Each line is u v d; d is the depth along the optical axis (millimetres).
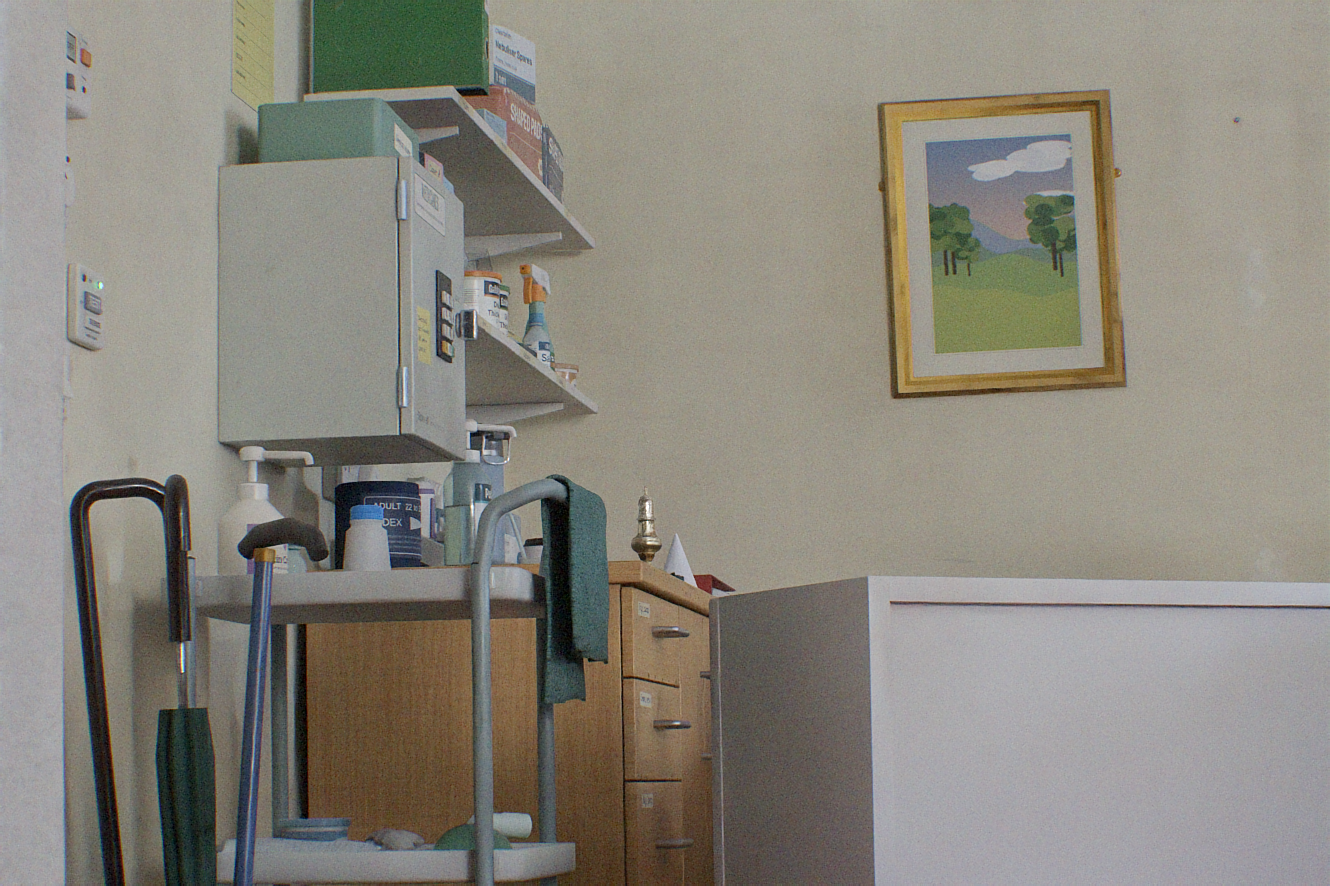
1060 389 5266
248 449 3401
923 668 3061
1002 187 5321
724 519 5343
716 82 5428
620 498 5375
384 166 3781
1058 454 5266
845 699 3053
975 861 3067
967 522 5278
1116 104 5314
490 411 5176
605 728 4023
